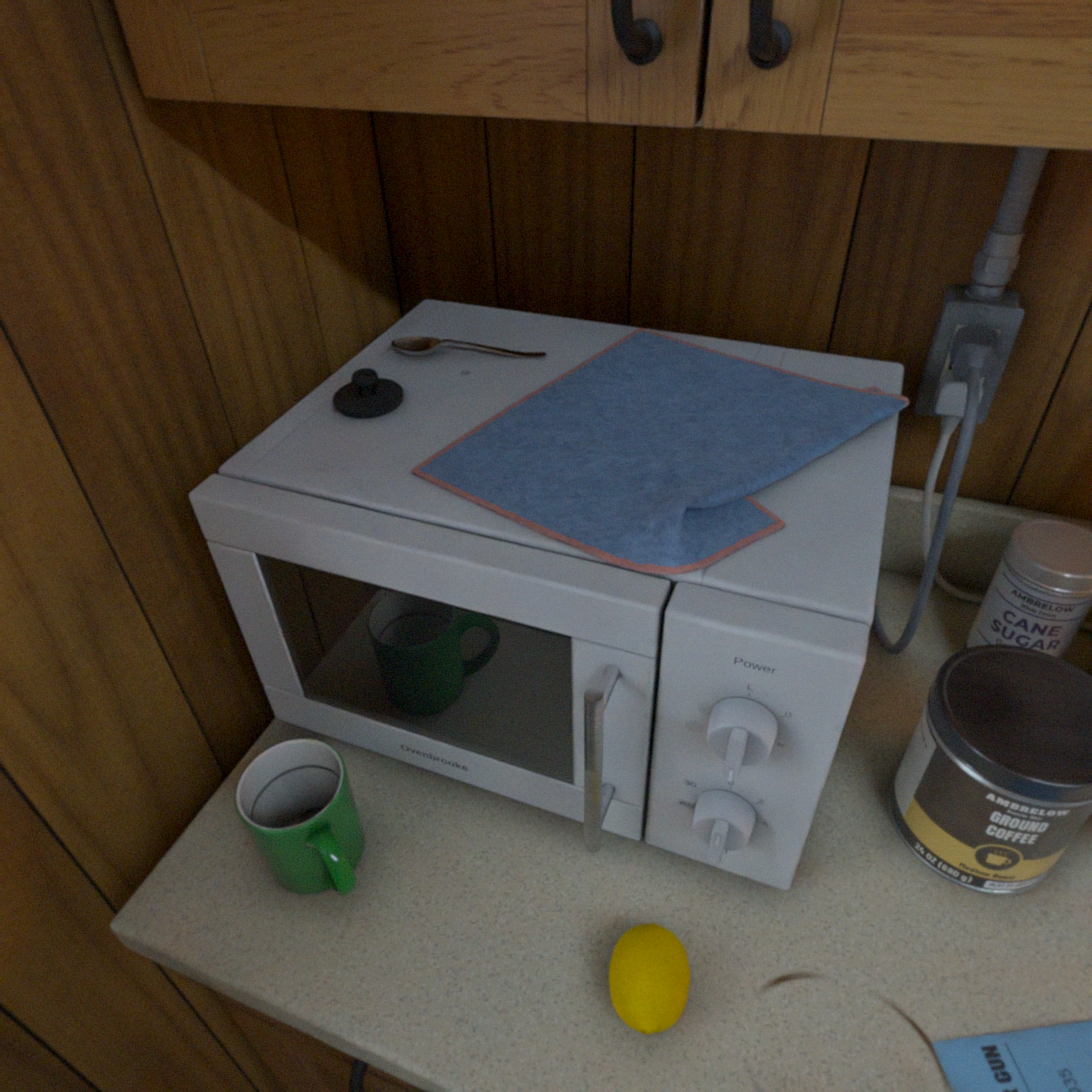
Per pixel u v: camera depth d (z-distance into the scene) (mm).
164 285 616
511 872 626
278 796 634
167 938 596
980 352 647
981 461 790
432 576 521
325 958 580
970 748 534
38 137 502
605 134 735
